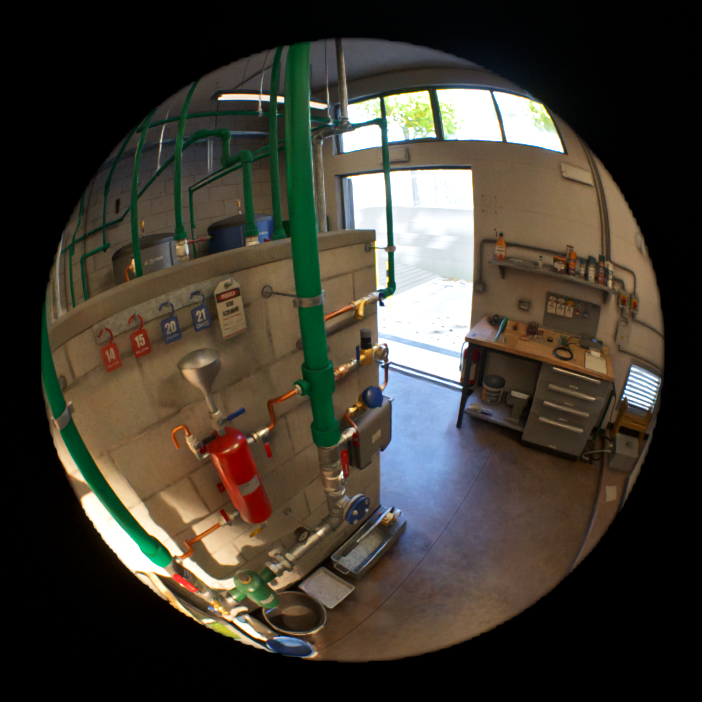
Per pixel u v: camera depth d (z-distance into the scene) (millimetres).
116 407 552
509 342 2115
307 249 670
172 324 615
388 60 1688
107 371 495
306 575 1389
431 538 1651
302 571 1359
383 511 1749
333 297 1082
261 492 788
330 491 1001
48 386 245
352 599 1275
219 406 811
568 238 1875
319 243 958
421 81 1938
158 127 2000
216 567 869
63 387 404
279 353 950
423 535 1683
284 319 934
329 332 1110
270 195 3734
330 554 1536
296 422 1080
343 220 3420
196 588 511
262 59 1332
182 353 689
